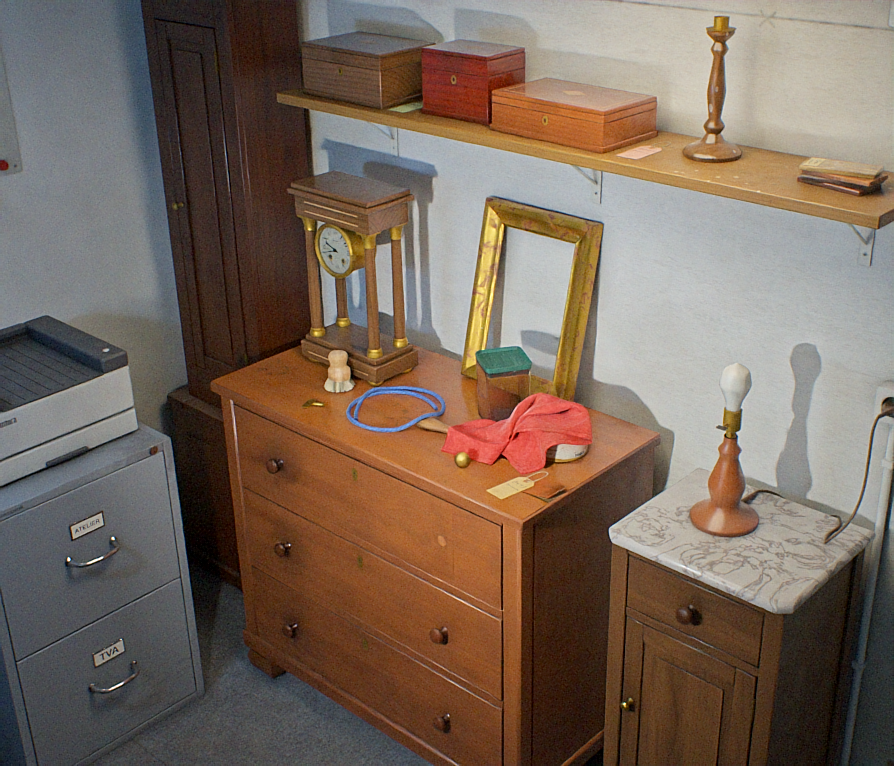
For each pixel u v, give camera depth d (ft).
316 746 9.484
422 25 8.808
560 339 8.574
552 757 8.569
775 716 7.171
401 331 9.129
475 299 8.990
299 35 9.726
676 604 7.365
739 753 7.424
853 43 6.717
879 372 7.267
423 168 9.279
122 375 8.878
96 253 10.473
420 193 9.390
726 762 7.551
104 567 8.932
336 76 8.577
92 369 8.828
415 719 8.919
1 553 8.256
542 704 8.259
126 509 8.933
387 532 8.393
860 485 7.611
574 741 8.742
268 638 9.981
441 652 8.429
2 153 9.585
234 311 10.144
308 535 9.073
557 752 8.602
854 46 6.719
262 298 9.962
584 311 8.417
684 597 7.302
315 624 9.419
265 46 9.284
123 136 10.350
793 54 6.973
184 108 9.693
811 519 7.568
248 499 9.478
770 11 6.982
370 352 8.989
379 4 9.026
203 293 10.380
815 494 7.858
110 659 9.207
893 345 7.149
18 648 8.573
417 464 8.008
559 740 8.575
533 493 7.619
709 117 7.058
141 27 10.188
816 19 6.814
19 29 9.421
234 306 10.120
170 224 10.367
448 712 8.609
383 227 8.634
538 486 7.706
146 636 9.418
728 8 7.151
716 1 7.188
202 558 11.630
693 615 7.301
